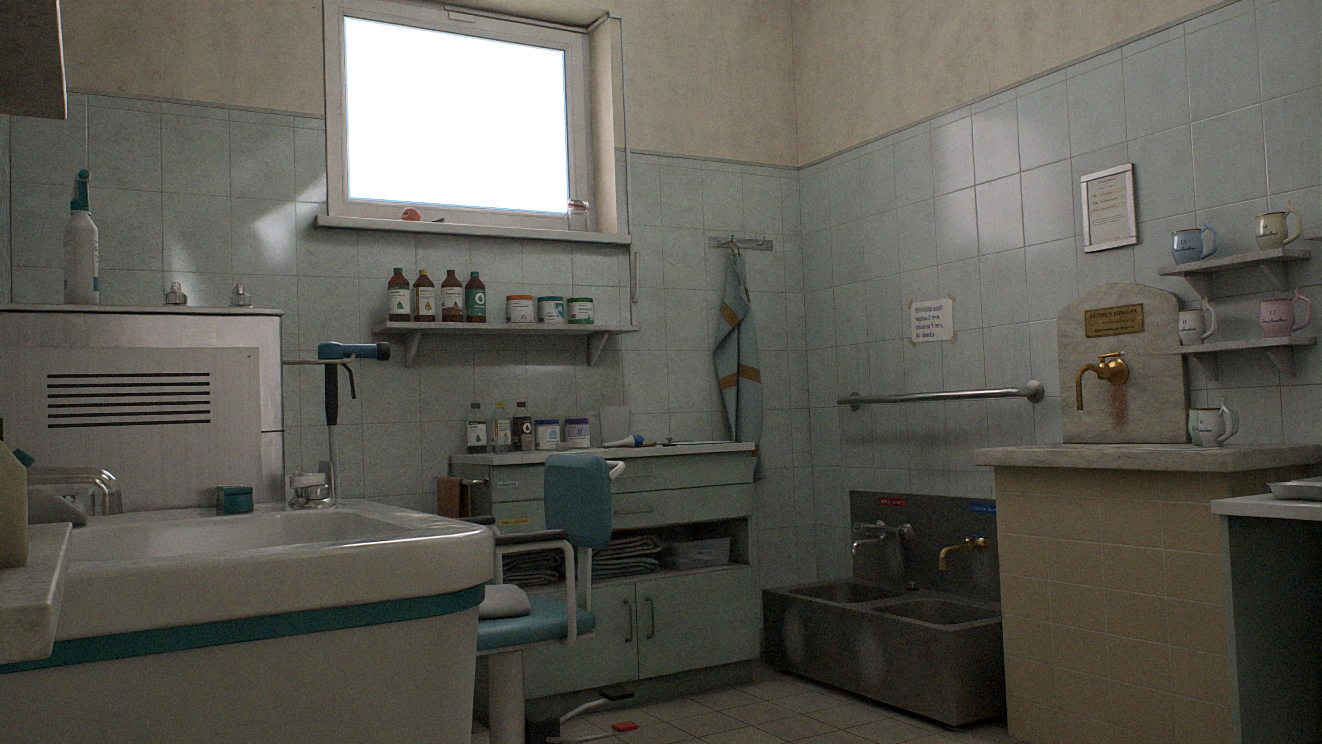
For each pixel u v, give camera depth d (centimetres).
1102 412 307.5
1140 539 261.0
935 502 369.6
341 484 339.9
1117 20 304.6
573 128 409.0
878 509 396.5
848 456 415.6
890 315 392.7
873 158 400.2
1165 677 255.3
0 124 268.5
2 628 34.9
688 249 412.5
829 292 425.0
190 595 95.3
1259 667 226.0
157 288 316.0
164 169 319.0
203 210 323.8
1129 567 263.8
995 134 346.1
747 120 430.7
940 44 368.0
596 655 335.2
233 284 326.9
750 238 427.9
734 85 428.5
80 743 92.1
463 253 365.5
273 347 179.2
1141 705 261.3
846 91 414.0
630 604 338.4
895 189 389.4
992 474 349.1
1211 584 244.5
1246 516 226.9
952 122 363.3
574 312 372.9
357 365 344.8
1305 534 237.9
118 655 93.1
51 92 64.9
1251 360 270.6
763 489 423.7
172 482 169.9
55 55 58.7
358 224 343.1
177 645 95.5
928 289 374.7
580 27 415.5
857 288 409.5
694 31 420.1
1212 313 271.2
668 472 352.6
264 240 332.4
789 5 445.5
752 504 369.1
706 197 418.3
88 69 310.2
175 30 322.9
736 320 408.9
